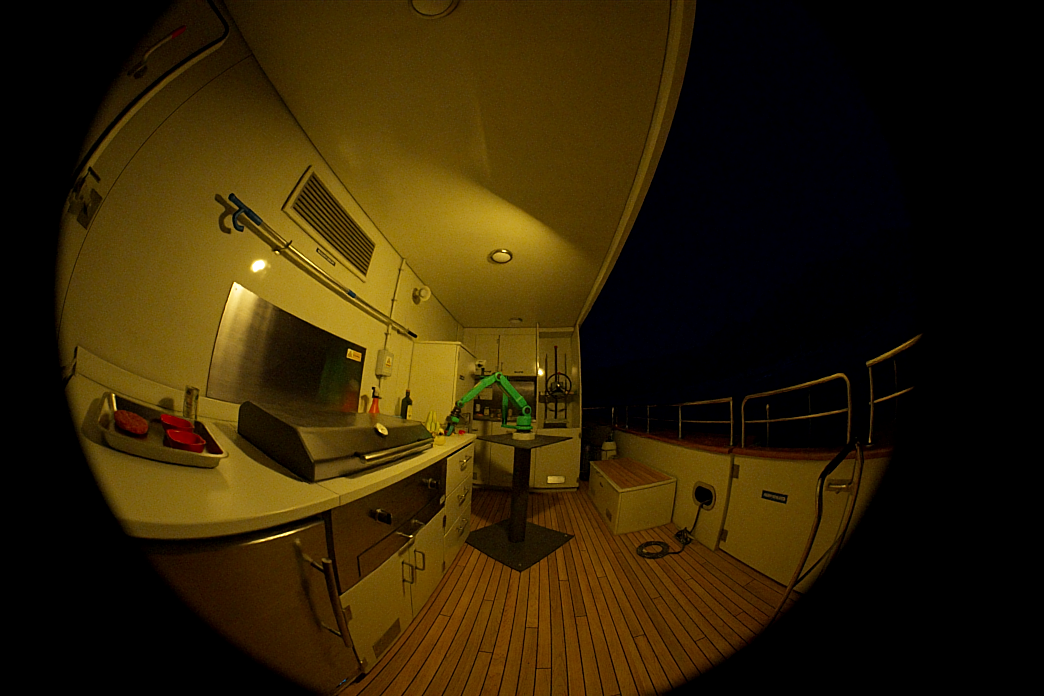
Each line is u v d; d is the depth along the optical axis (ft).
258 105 1.680
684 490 3.598
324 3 0.961
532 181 3.832
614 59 1.768
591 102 2.400
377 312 4.824
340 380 3.784
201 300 1.451
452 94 2.473
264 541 0.467
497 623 1.377
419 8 1.312
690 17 0.807
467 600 1.938
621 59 1.741
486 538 4.219
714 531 1.941
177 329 1.110
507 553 3.531
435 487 2.576
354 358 4.246
